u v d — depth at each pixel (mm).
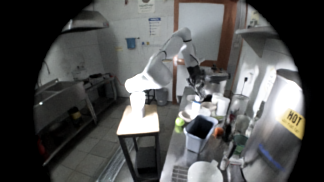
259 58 841
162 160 1558
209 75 1115
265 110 250
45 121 1200
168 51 511
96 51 2571
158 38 2306
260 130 258
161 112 2565
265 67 758
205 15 1823
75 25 1344
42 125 1160
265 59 756
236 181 339
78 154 1590
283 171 194
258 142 259
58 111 1372
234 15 1739
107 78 2485
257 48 778
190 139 627
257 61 873
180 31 591
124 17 2192
